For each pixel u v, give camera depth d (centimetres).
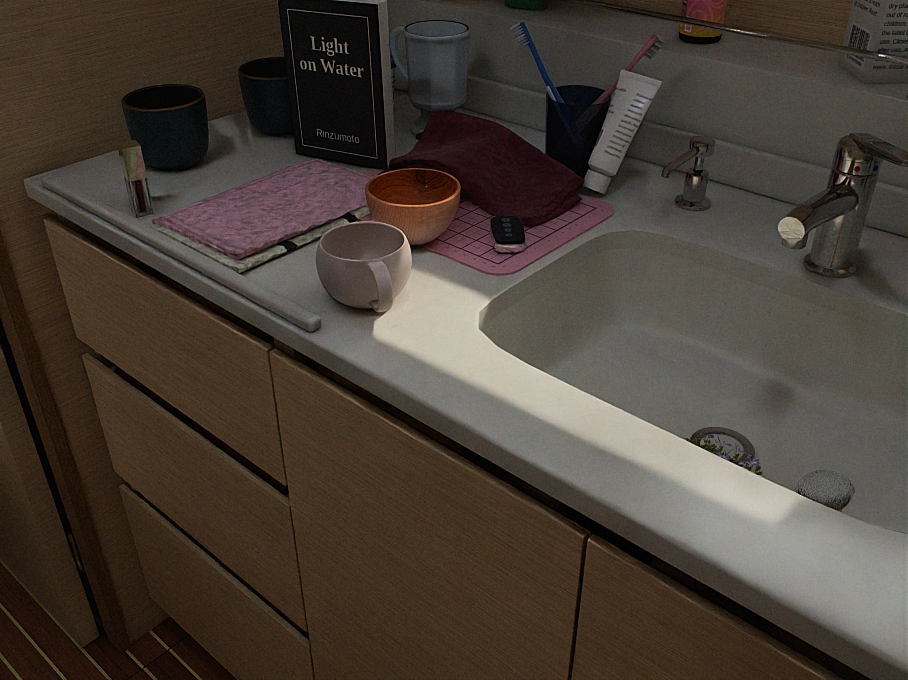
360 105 107.5
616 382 93.7
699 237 95.9
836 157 83.8
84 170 112.0
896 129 92.8
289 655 119.0
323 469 90.2
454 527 78.1
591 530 125.0
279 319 82.1
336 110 109.6
